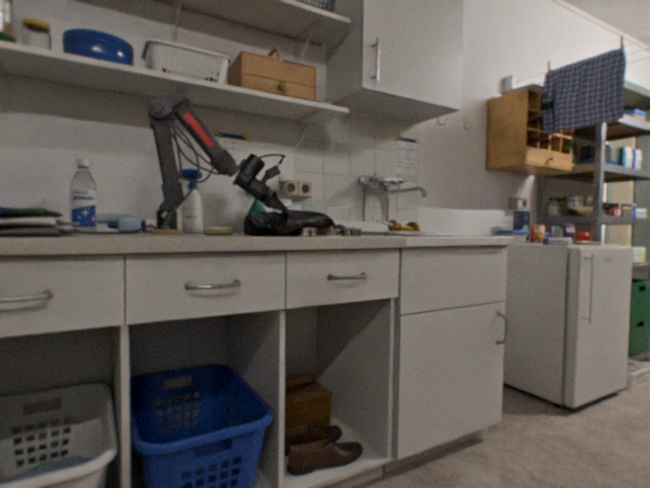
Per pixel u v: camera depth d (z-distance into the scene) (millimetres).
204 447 1519
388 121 2112
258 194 1353
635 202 3979
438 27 1862
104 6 1439
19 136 1332
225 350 1702
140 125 1515
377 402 1523
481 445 1752
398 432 1482
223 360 1699
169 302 1043
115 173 1479
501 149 2414
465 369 1655
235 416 1483
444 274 1568
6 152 1317
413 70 1797
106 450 1097
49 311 913
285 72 1552
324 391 1713
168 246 1013
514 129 2338
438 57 1871
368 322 1567
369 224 2057
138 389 1496
